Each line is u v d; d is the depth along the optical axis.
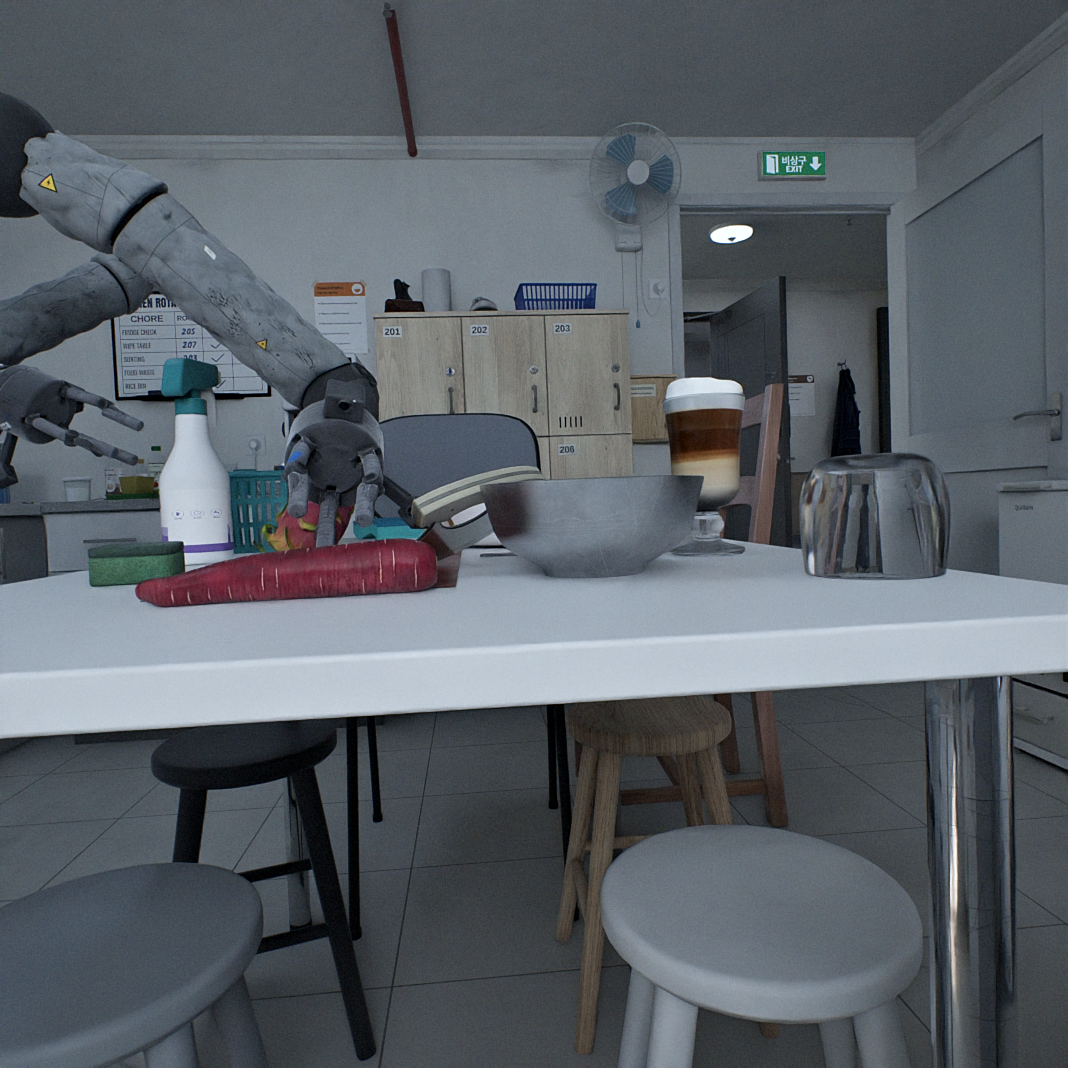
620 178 3.014
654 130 3.112
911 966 0.549
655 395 3.074
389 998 1.193
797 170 3.188
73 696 0.275
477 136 3.099
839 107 2.984
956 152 3.004
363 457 0.618
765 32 2.479
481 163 3.111
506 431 1.868
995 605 0.339
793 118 3.057
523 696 0.290
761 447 1.730
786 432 4.374
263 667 0.281
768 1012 0.517
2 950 0.600
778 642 0.298
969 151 2.736
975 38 2.558
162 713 0.278
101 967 0.573
